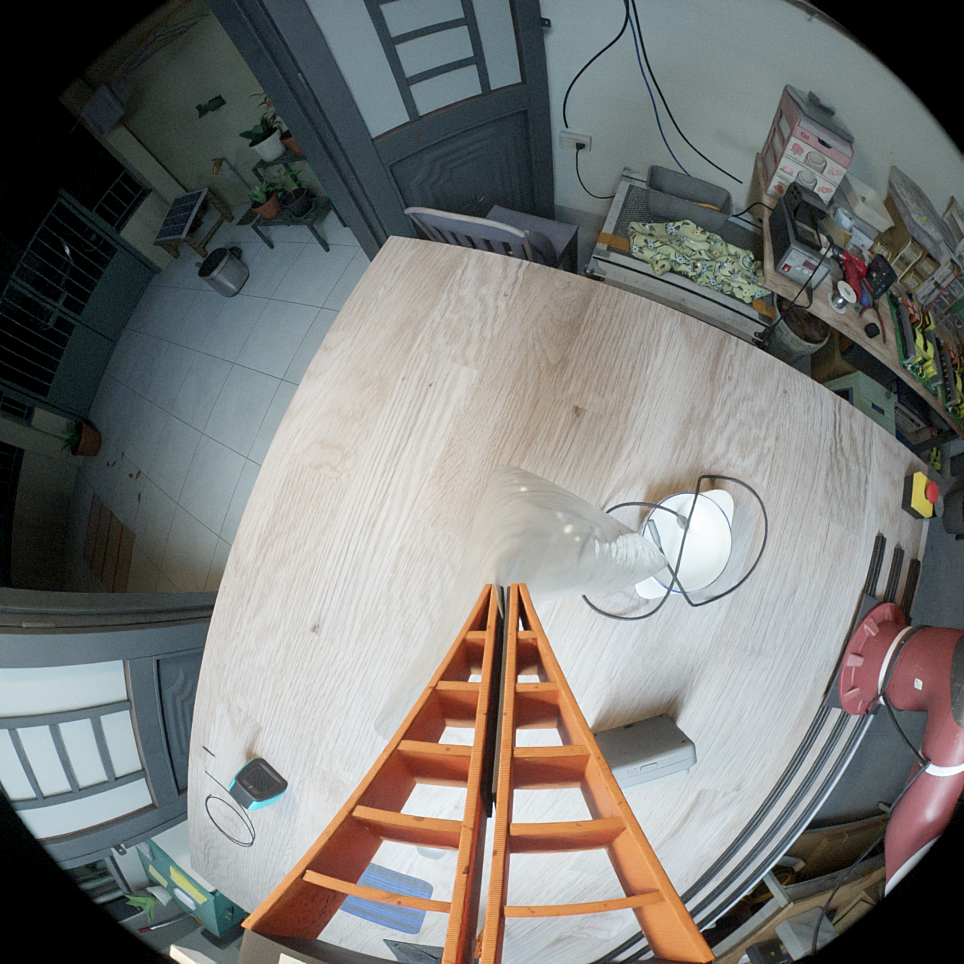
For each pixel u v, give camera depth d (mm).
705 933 665
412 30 464
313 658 567
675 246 895
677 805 439
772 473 518
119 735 509
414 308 651
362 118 681
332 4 292
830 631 452
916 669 243
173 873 433
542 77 732
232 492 1621
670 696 484
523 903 425
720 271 869
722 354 562
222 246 2021
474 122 830
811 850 685
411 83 626
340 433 627
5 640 233
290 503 619
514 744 68
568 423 577
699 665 486
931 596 1011
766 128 649
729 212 806
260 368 1721
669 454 548
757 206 1004
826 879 333
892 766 821
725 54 447
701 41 443
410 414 614
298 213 1559
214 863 493
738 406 544
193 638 847
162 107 896
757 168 838
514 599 102
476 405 602
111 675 547
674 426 554
